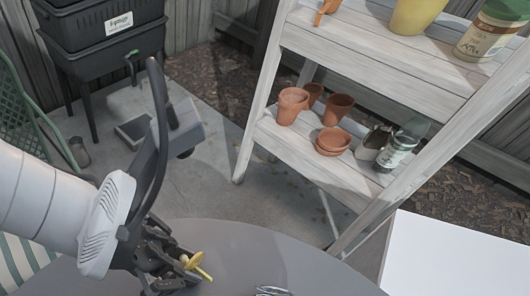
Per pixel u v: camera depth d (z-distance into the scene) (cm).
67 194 22.3
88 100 142.1
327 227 124.0
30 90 167.9
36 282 40.5
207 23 198.5
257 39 172.1
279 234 41.0
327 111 100.9
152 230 31.5
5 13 137.4
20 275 65.3
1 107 165.7
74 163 57.6
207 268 39.4
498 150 119.6
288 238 40.6
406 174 76.9
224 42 203.5
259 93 101.5
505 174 119.7
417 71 64.5
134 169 22.5
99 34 123.0
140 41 134.5
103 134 165.8
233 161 147.2
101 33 123.1
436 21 72.2
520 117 110.8
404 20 67.8
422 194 128.8
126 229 20.8
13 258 65.9
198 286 38.2
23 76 160.7
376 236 53.5
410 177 76.5
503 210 121.6
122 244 26.2
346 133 97.1
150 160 20.6
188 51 202.4
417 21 66.8
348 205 96.3
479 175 129.3
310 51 80.8
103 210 20.7
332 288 36.6
